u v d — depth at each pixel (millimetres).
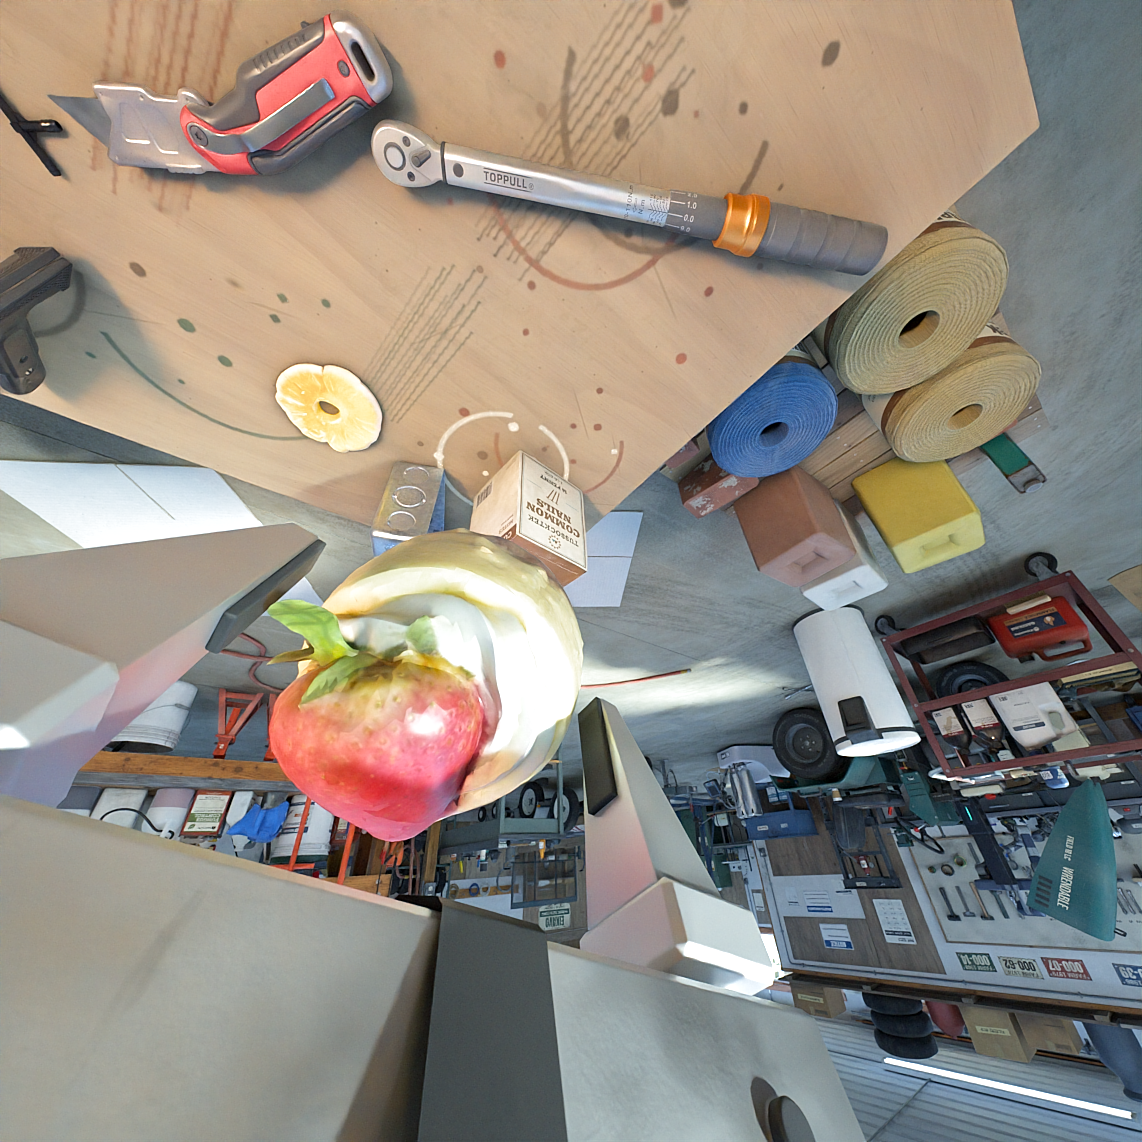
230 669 2444
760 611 2233
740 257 290
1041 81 722
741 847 9422
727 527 1649
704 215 250
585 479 447
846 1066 5955
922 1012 4751
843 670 2057
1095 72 717
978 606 1991
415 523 373
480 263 284
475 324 315
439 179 236
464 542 121
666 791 5040
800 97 230
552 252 281
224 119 211
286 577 79
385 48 208
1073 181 835
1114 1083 5096
